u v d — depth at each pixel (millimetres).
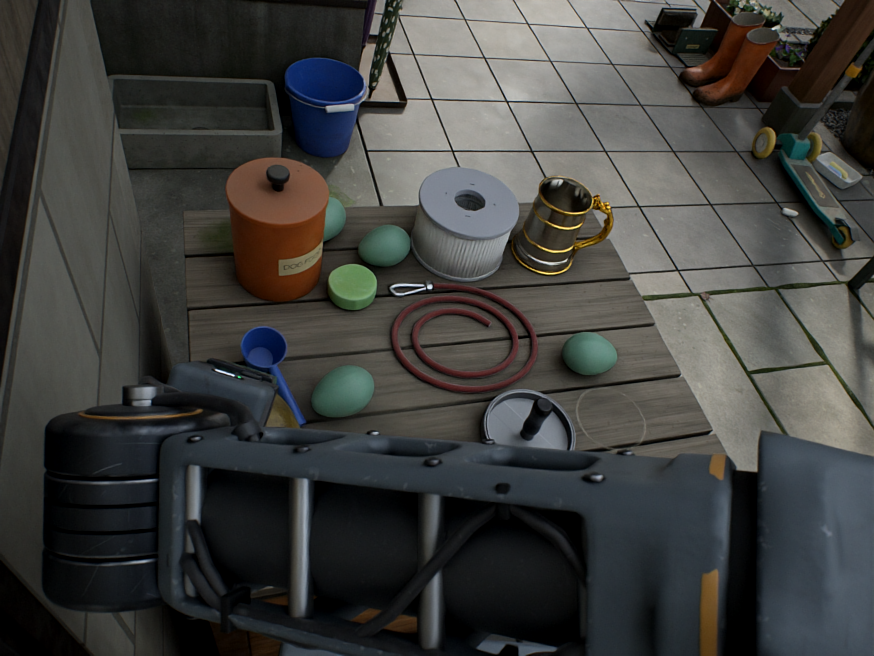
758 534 148
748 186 2481
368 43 2561
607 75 2795
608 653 158
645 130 2583
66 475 246
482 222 933
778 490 154
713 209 2351
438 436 817
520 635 184
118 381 683
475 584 182
